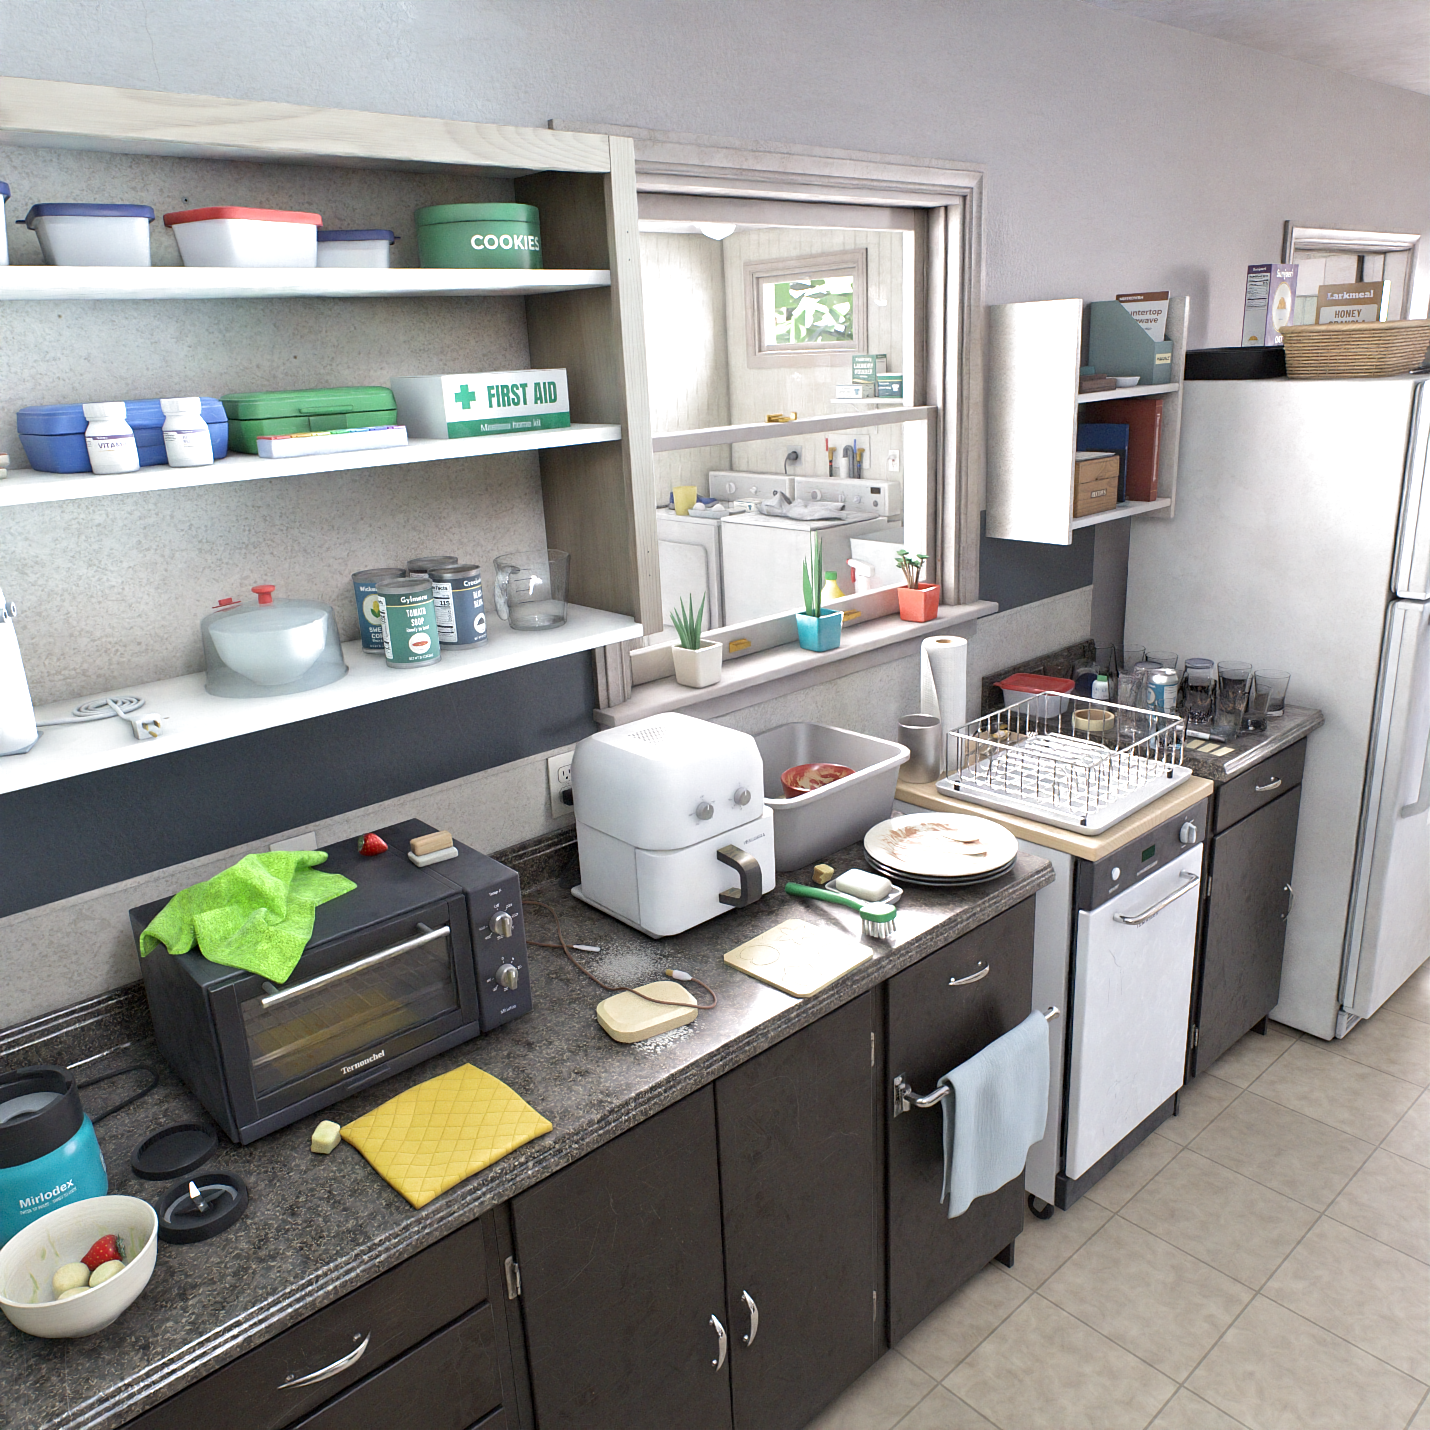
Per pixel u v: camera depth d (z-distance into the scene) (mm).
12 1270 1169
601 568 1872
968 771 2494
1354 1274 2326
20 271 1184
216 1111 1431
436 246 1573
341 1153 1407
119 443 1297
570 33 1831
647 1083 1511
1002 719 2909
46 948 1573
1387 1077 2918
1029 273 2738
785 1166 1758
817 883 2045
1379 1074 2931
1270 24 2968
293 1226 1292
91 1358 1132
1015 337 2634
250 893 1471
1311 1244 2406
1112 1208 2528
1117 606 3311
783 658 2396
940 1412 2070
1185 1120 2796
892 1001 1864
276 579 1676
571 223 1724
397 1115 1456
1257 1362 2140
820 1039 1756
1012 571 2928
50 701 1510
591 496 1846
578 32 1839
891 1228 1993
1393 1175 2587
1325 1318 2227
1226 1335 2200
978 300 2605
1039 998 2316
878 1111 1916
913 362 2659
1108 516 2759
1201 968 2688
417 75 1682
